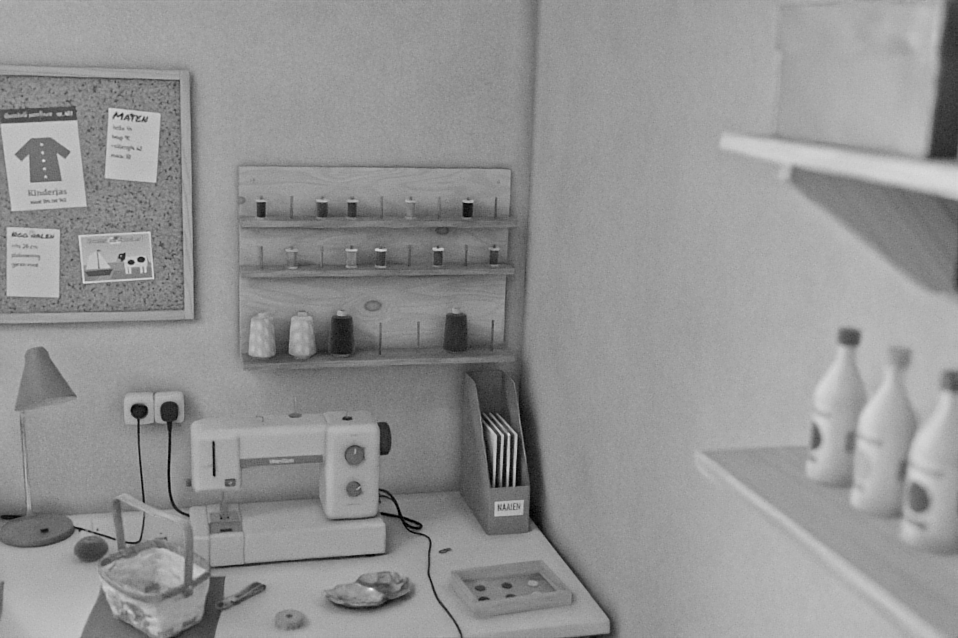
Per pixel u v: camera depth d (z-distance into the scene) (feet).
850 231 3.926
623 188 6.995
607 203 7.255
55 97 7.782
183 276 8.270
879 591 3.197
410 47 8.356
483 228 8.747
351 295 8.603
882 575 3.289
